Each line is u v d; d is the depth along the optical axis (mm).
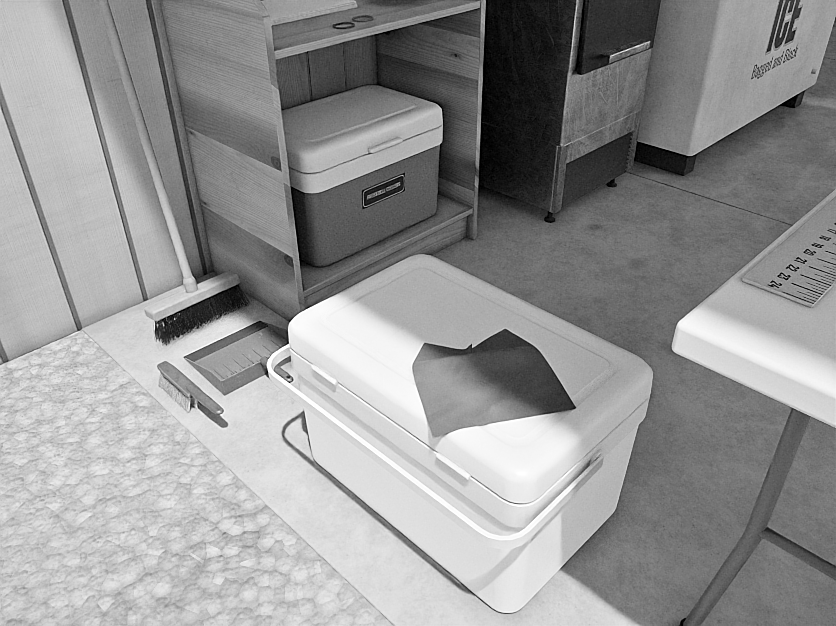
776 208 2600
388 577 1361
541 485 1093
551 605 1309
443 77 2221
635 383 1242
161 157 2005
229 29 1653
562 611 1299
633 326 2015
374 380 1257
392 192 2122
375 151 1973
